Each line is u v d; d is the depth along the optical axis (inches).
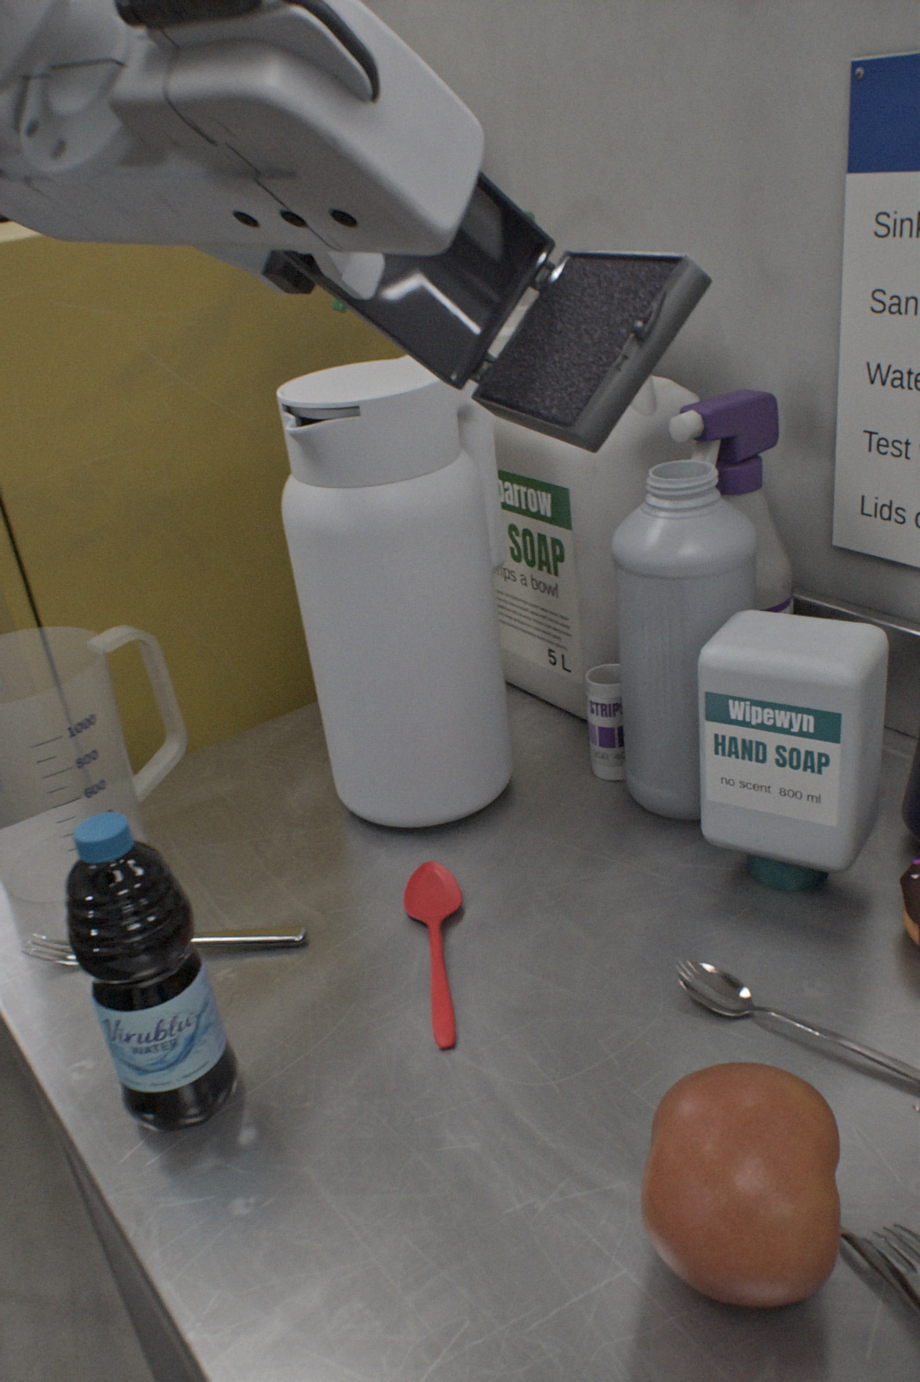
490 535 32.49
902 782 30.41
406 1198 20.83
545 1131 21.78
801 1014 23.61
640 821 30.29
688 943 25.90
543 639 35.03
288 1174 21.62
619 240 35.17
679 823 30.00
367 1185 21.18
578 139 35.02
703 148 31.44
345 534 27.00
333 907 28.63
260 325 36.23
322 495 27.11
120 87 12.14
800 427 32.23
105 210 15.31
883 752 31.78
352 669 28.85
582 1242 19.62
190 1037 21.93
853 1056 22.47
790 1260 16.72
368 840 31.03
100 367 33.90
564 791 31.99
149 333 34.37
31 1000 26.90
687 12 30.27
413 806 30.45
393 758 29.81
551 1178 20.83
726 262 32.21
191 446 36.26
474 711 29.83
